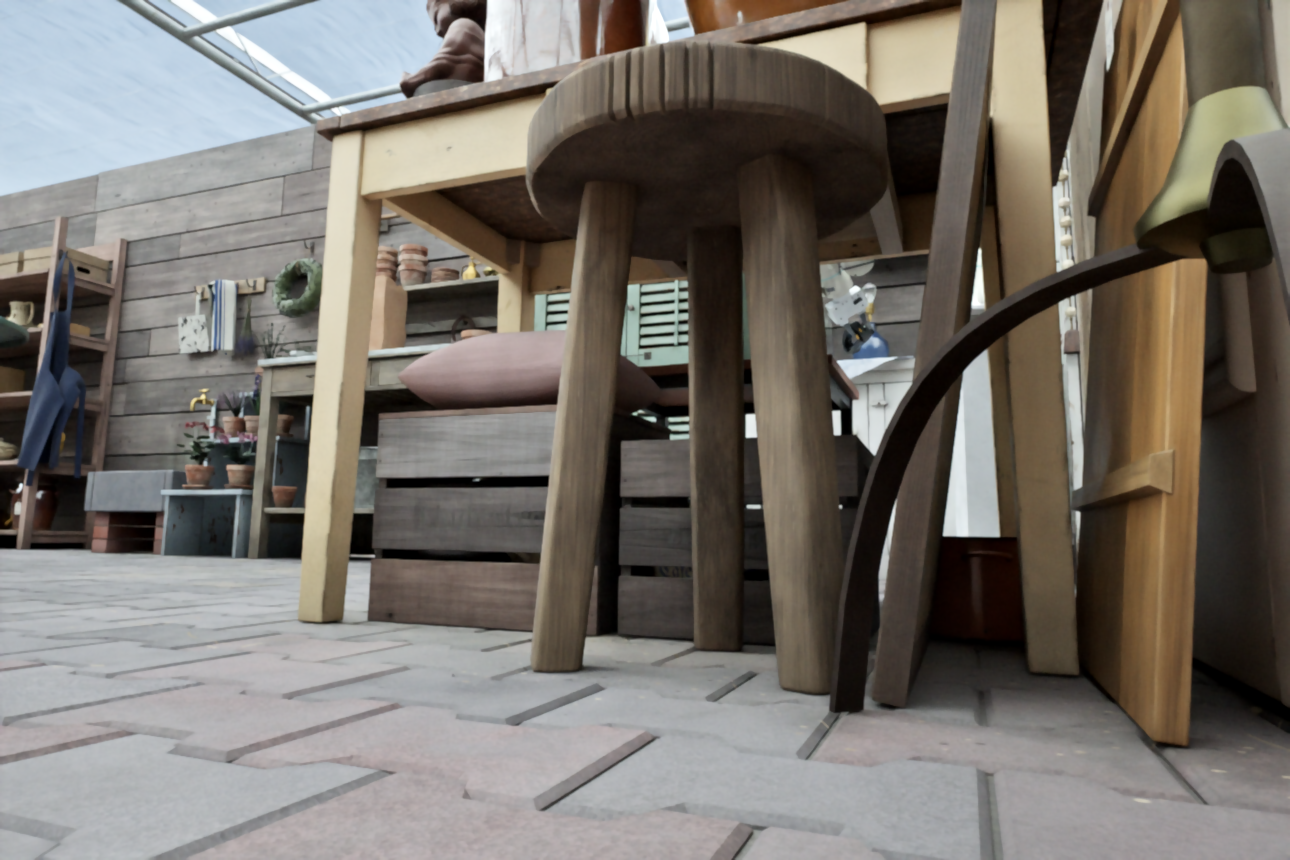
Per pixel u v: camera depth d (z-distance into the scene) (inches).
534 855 12.74
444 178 44.86
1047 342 32.25
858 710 23.73
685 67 26.54
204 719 21.45
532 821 14.25
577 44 43.70
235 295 175.75
